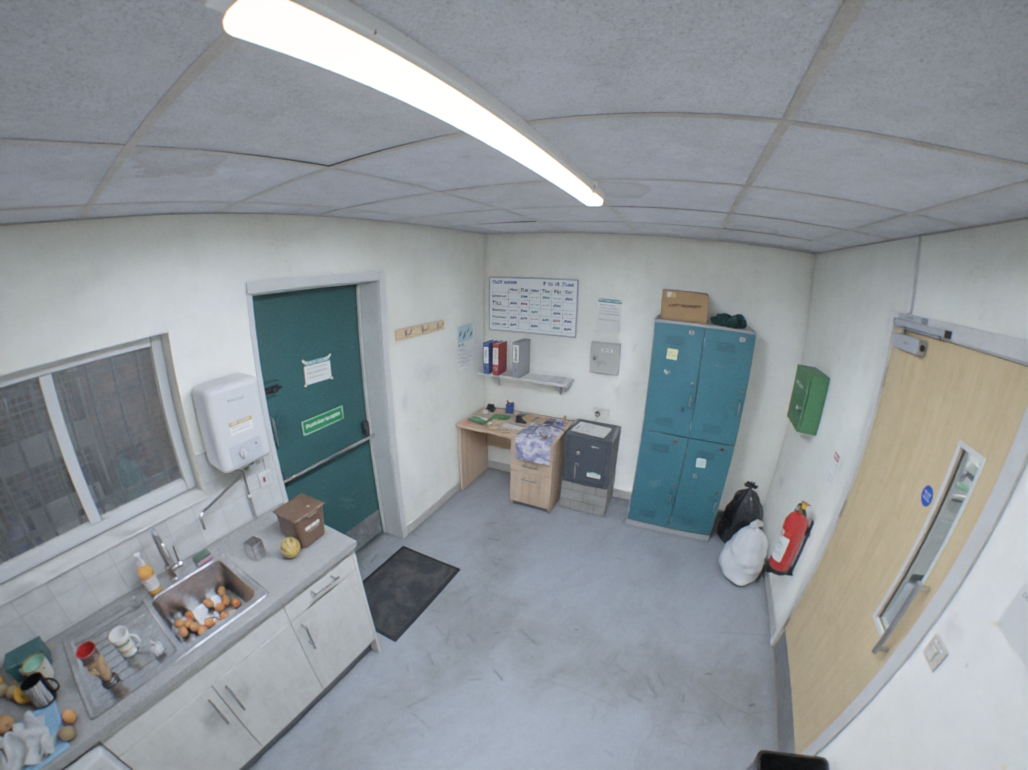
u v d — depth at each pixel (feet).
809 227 4.776
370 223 7.426
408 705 5.620
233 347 5.295
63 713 1.902
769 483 9.894
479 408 13.185
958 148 1.171
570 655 6.754
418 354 9.739
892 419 3.940
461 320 11.294
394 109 2.118
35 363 2.665
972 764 1.187
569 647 6.945
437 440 11.151
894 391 3.958
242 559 4.959
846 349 5.803
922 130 1.181
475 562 9.440
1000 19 0.431
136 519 4.231
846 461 5.275
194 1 0.732
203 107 1.523
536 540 10.296
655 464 9.899
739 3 0.848
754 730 4.605
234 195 3.743
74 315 3.024
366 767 4.396
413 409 9.912
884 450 4.052
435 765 4.572
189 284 4.420
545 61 1.542
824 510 5.796
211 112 1.614
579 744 4.934
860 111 1.275
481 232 11.430
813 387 6.750
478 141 2.901
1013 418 1.764
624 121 2.263
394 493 9.714
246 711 3.843
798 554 6.500
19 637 2.337
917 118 1.104
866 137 1.518
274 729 4.262
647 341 10.483
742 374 8.260
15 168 1.280
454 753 4.801
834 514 5.245
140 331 3.886
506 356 12.373
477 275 11.669
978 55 0.584
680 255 9.375
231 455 4.880
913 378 3.484
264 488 6.136
